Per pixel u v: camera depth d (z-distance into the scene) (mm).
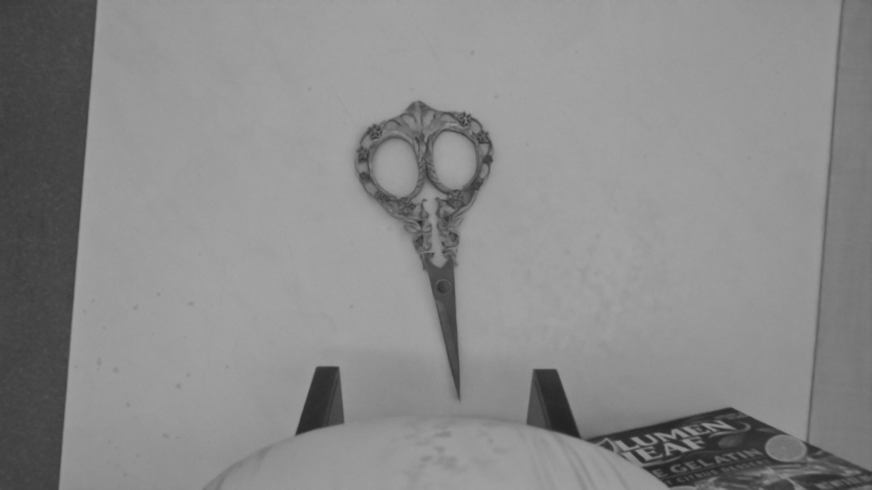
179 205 207
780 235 215
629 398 213
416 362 210
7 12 983
